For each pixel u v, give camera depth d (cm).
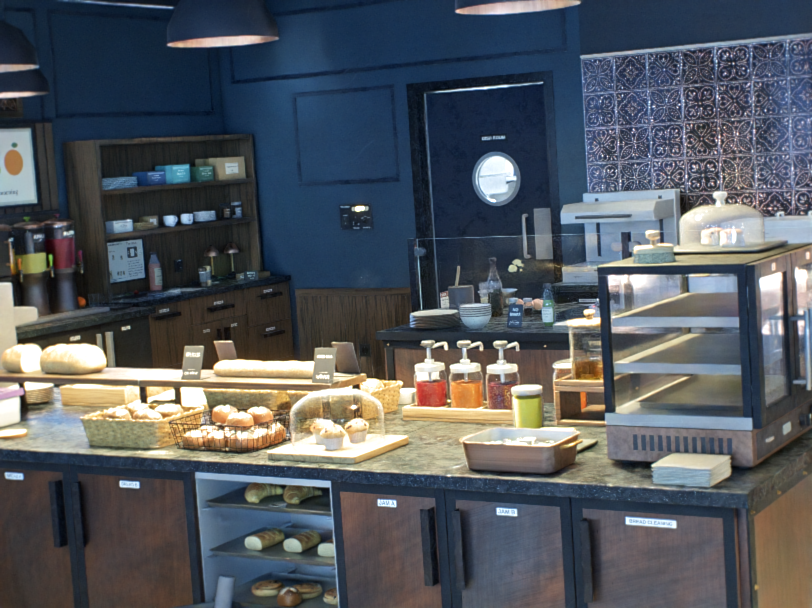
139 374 492.6
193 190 1030.0
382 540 396.9
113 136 964.2
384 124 994.8
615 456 379.9
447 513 385.6
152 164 993.9
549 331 655.4
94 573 450.8
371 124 999.8
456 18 958.8
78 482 448.5
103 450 445.5
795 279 384.0
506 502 376.4
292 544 430.1
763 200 872.4
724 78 875.9
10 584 469.4
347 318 1027.1
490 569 381.3
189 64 1029.8
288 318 1045.8
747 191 876.5
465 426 445.6
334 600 424.0
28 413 524.1
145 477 435.9
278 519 463.0
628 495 356.3
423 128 988.1
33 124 902.3
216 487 437.0
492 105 962.0
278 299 1034.5
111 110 962.8
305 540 431.0
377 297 1012.9
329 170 1020.8
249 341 1006.1
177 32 450.3
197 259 1033.2
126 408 464.2
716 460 356.9
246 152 1046.6
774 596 365.5
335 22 1004.7
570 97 925.5
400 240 998.9
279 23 1027.4
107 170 956.9
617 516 361.7
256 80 1041.8
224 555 431.1
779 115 862.4
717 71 877.5
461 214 982.6
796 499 381.5
